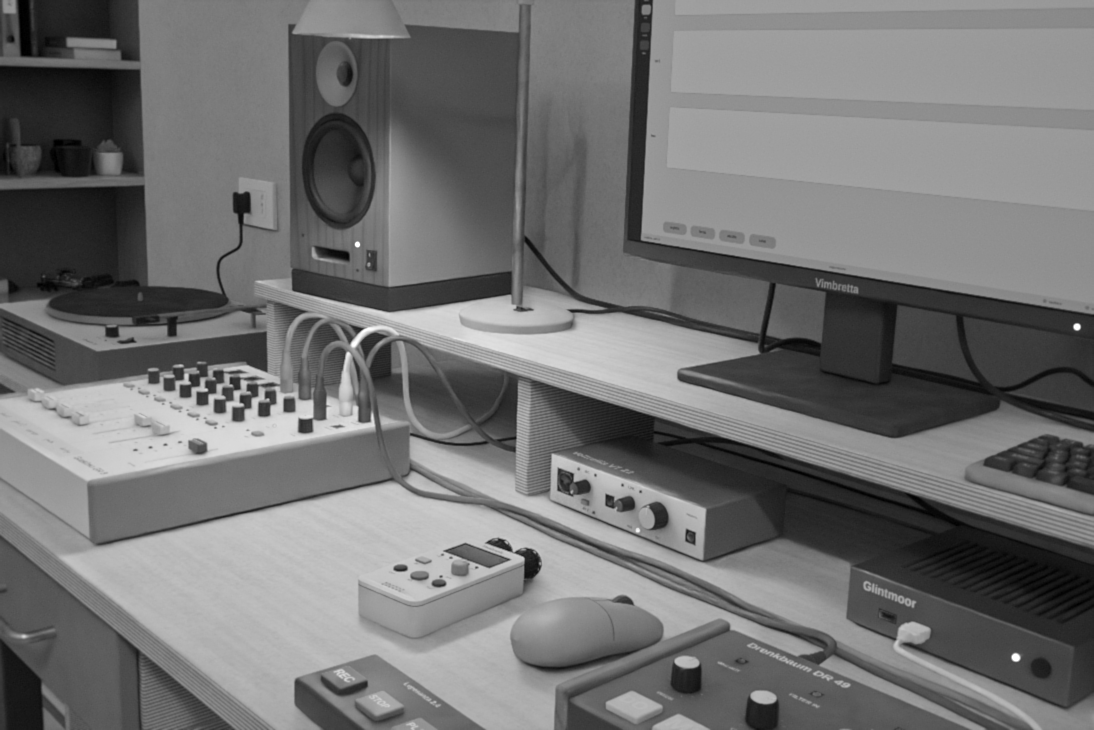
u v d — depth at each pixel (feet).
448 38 4.404
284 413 4.102
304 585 3.179
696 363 3.794
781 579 3.324
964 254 3.079
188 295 6.795
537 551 3.461
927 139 3.118
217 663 2.748
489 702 2.618
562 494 3.806
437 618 2.936
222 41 7.179
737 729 2.272
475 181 4.620
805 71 3.366
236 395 4.307
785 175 3.456
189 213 7.743
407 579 3.001
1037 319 2.962
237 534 3.510
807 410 3.219
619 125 4.891
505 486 4.000
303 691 2.513
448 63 4.424
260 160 7.012
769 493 3.541
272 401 4.185
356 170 4.533
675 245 3.792
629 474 3.635
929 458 2.897
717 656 2.559
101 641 3.247
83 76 12.620
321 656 2.798
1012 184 2.965
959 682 2.625
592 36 4.945
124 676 3.198
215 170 7.424
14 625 3.772
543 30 5.153
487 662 2.796
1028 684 2.716
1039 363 3.711
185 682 2.781
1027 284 2.966
